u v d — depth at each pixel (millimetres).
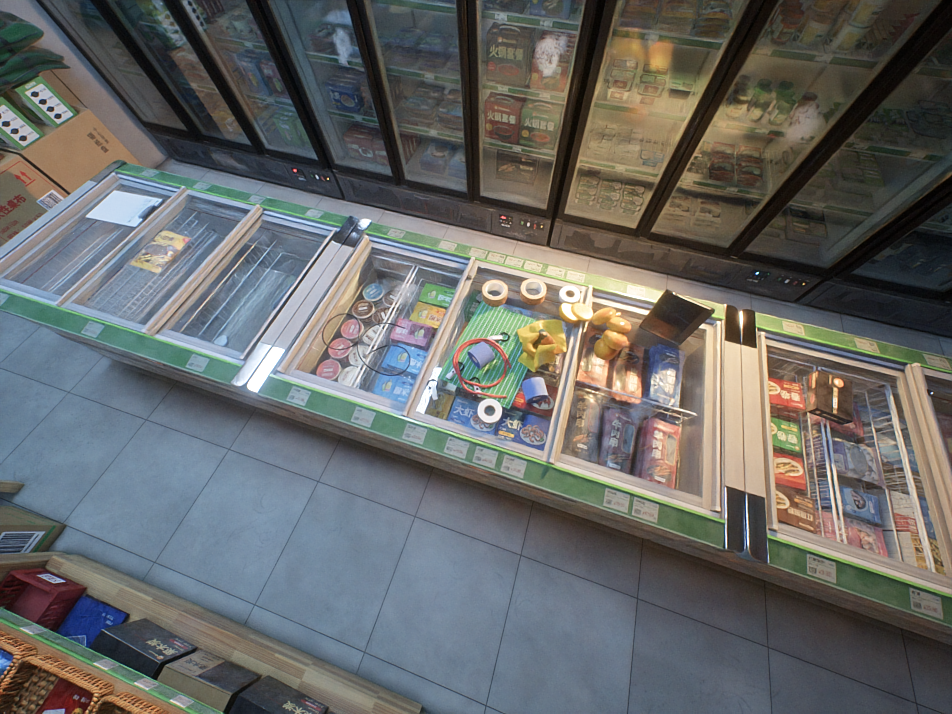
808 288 2379
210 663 1455
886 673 1593
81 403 2196
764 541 1098
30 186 2302
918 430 1294
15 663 1144
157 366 1835
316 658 1608
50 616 1528
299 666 1506
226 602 1716
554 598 1719
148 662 1362
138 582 1731
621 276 2660
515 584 1746
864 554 1109
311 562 1792
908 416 1324
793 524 1226
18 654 1153
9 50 2120
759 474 1193
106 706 1117
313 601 1716
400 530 1858
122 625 1479
